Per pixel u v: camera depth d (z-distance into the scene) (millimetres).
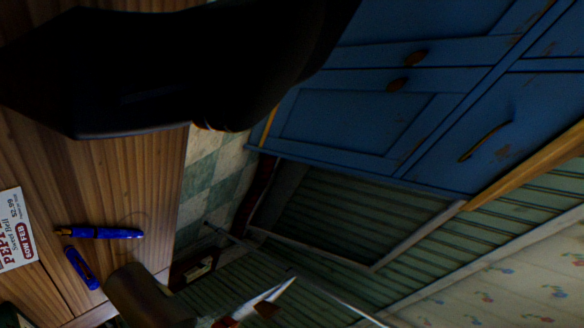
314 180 1256
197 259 1436
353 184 1081
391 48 636
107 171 193
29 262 235
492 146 578
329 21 58
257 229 1610
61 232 210
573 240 730
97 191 204
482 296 947
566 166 682
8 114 141
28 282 259
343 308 1343
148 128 62
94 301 343
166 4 130
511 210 793
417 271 1075
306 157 933
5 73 91
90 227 224
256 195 1388
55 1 114
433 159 665
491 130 569
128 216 241
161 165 209
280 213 1505
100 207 218
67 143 165
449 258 970
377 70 675
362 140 777
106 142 175
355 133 783
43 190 185
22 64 68
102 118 56
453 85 584
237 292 1549
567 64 467
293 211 1361
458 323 1047
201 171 1164
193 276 1570
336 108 793
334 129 824
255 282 1620
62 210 205
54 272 263
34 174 173
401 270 1123
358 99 740
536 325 868
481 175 611
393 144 722
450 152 635
